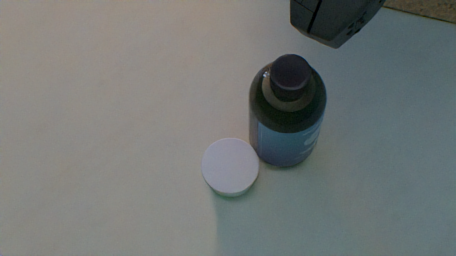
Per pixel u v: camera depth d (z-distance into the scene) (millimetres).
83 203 630
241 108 658
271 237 615
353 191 628
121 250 614
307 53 676
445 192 625
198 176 636
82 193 633
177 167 639
